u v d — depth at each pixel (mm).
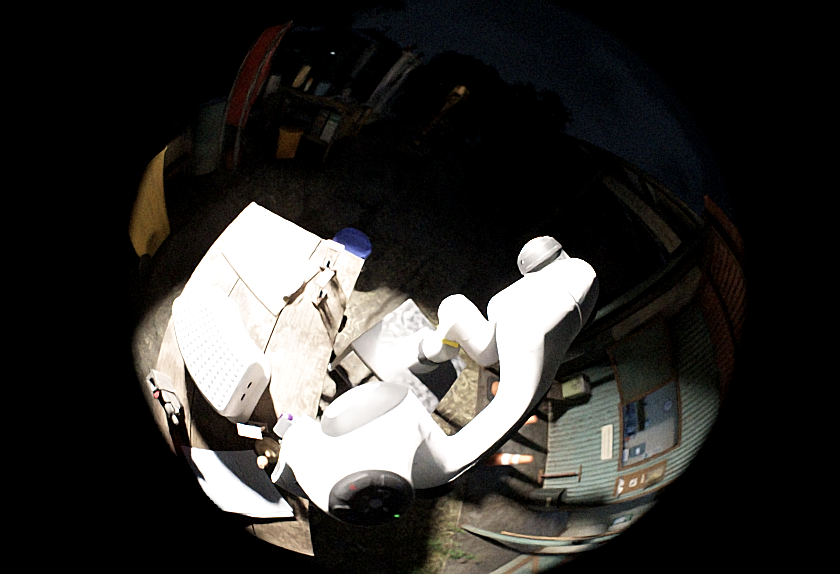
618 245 4268
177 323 167
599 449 1224
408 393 196
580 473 1110
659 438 1101
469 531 747
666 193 995
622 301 1034
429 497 142
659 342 1099
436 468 156
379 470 96
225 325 279
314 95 1357
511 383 233
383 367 749
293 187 1667
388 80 2569
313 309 571
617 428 1215
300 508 180
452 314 598
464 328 591
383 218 2250
